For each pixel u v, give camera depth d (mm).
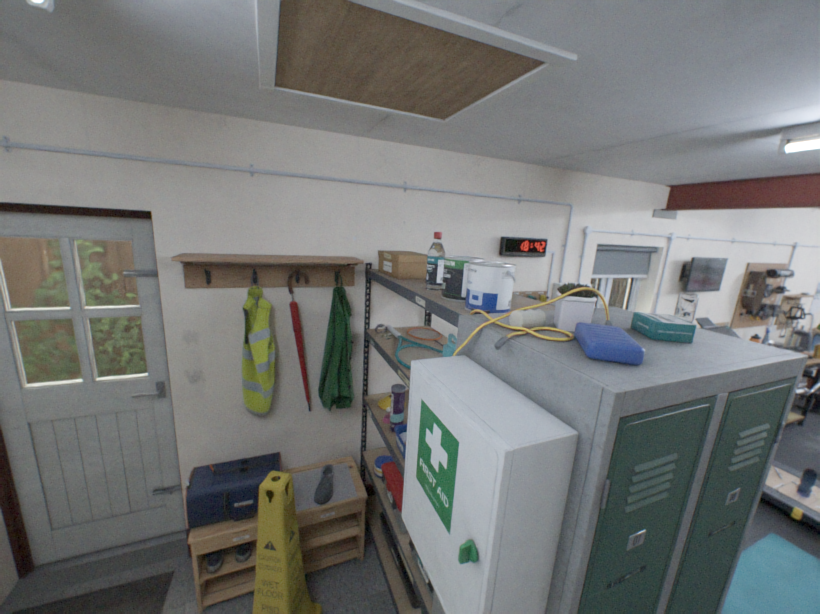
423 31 837
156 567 1982
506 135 1708
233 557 1843
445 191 2143
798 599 2003
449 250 2275
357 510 1989
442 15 760
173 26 891
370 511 2297
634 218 2876
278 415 2085
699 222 3222
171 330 1763
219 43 965
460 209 2236
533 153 2052
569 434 552
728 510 751
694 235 3238
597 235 2758
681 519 673
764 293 3792
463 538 622
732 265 3600
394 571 1906
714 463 671
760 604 1962
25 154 1415
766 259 3833
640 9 723
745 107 1198
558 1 713
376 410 2054
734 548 816
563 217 2581
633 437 541
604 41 847
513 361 703
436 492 719
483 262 1129
